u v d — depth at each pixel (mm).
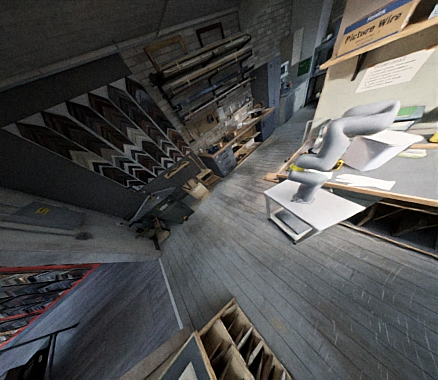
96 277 2139
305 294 954
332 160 457
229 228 1695
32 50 861
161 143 1931
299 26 2517
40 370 1177
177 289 1399
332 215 611
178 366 477
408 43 543
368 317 771
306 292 960
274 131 3337
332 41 2441
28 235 942
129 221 1971
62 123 1210
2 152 1080
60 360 1385
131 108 1489
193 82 1620
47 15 734
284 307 952
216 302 1158
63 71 1095
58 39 886
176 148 2137
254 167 2504
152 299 1439
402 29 474
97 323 1516
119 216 2033
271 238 1363
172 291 1407
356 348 717
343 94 793
